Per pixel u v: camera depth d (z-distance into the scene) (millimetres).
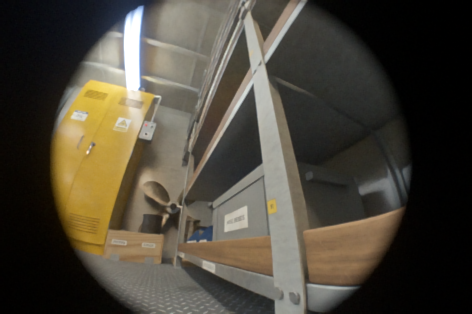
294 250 135
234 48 588
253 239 209
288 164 204
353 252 93
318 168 357
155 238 1085
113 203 1201
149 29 1464
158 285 458
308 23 217
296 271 127
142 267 786
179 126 2375
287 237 147
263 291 165
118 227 1409
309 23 217
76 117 1359
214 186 869
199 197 1058
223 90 764
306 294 115
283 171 173
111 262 789
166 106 2443
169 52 1711
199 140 1123
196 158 2057
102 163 1298
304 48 255
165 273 683
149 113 1871
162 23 1425
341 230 105
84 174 1194
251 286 187
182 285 488
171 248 1609
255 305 317
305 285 119
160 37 1553
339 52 254
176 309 278
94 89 1574
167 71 1925
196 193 981
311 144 514
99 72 1840
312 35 234
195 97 2301
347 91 328
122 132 1501
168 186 1906
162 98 2303
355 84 309
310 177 313
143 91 1960
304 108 380
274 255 157
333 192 340
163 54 1728
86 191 1148
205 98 1230
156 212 1719
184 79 2038
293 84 322
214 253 334
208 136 1082
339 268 98
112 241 963
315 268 116
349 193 365
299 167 331
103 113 1497
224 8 1331
